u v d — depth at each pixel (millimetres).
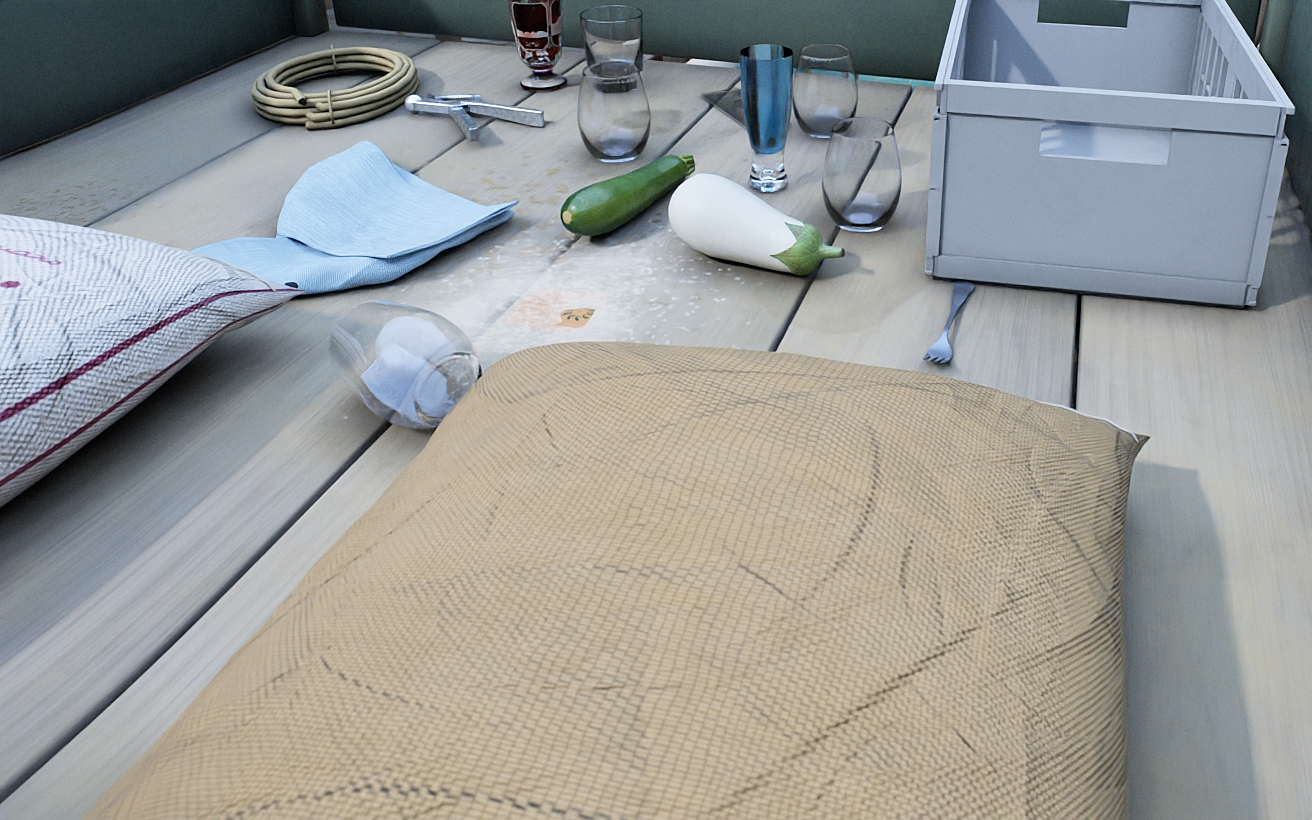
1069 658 452
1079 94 900
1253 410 825
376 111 1345
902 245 1063
